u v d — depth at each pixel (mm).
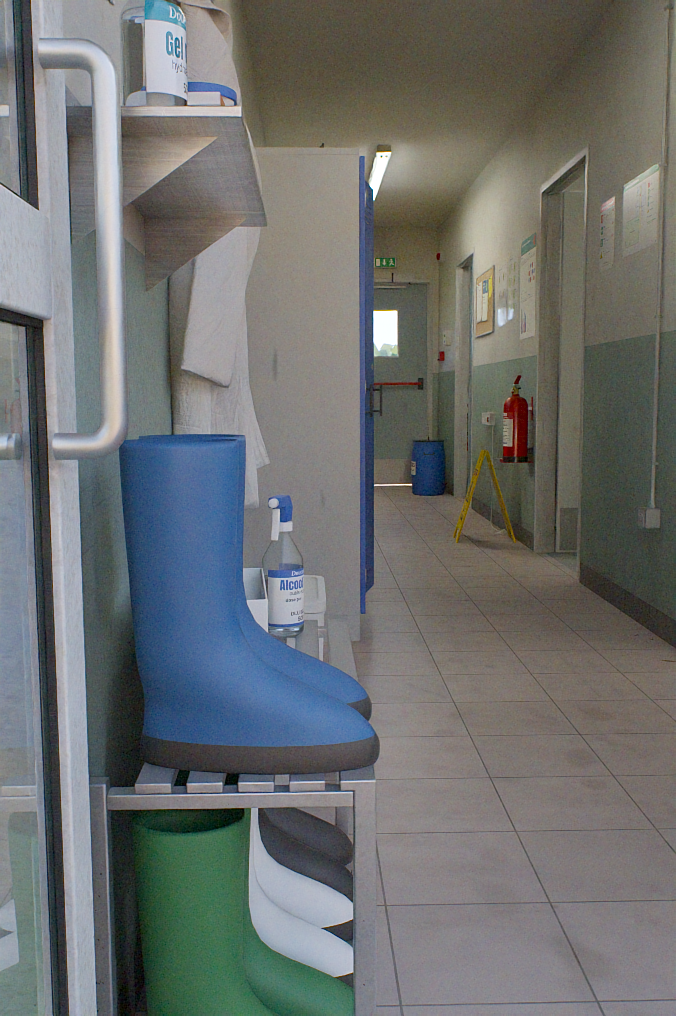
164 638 1103
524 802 2271
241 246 2009
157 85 1070
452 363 9177
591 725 2797
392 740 2684
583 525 4853
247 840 1306
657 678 3256
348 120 6141
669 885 1883
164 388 1864
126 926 1436
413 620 4116
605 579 4500
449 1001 1526
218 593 1107
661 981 1575
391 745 2645
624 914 1779
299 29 4614
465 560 5605
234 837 1155
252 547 3722
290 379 3656
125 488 1097
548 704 2989
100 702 1271
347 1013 1328
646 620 3958
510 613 4238
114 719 1361
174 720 1127
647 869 1947
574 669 3368
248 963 1307
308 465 3693
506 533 6612
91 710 1218
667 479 3714
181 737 1125
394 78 5334
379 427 10263
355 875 1108
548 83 5434
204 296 1879
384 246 10004
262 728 1109
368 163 7280
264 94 5604
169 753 1131
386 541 6353
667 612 3725
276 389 3659
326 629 1867
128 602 1474
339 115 6031
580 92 4842
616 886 1880
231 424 2031
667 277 3696
